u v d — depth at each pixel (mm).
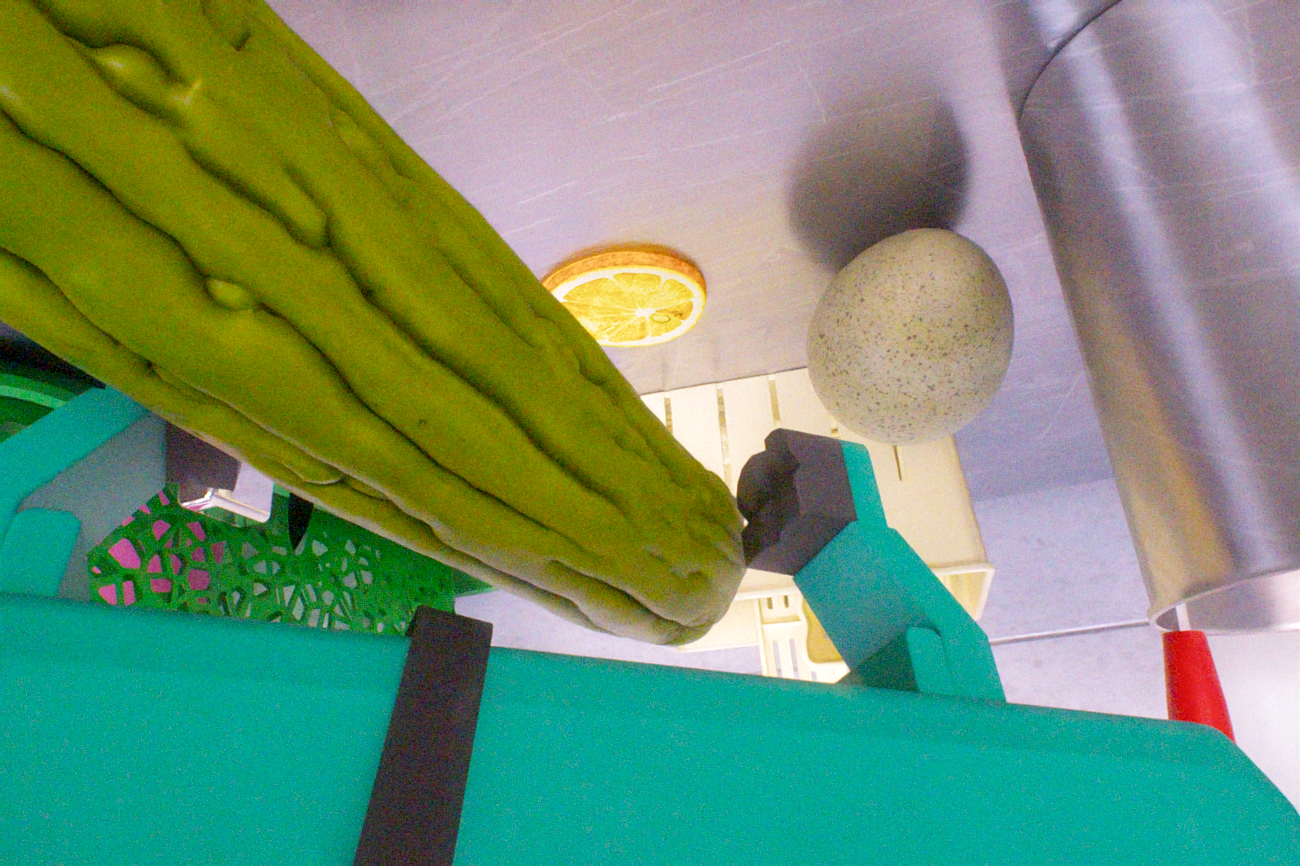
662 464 134
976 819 105
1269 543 165
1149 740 122
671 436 137
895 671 128
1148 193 195
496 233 101
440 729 86
